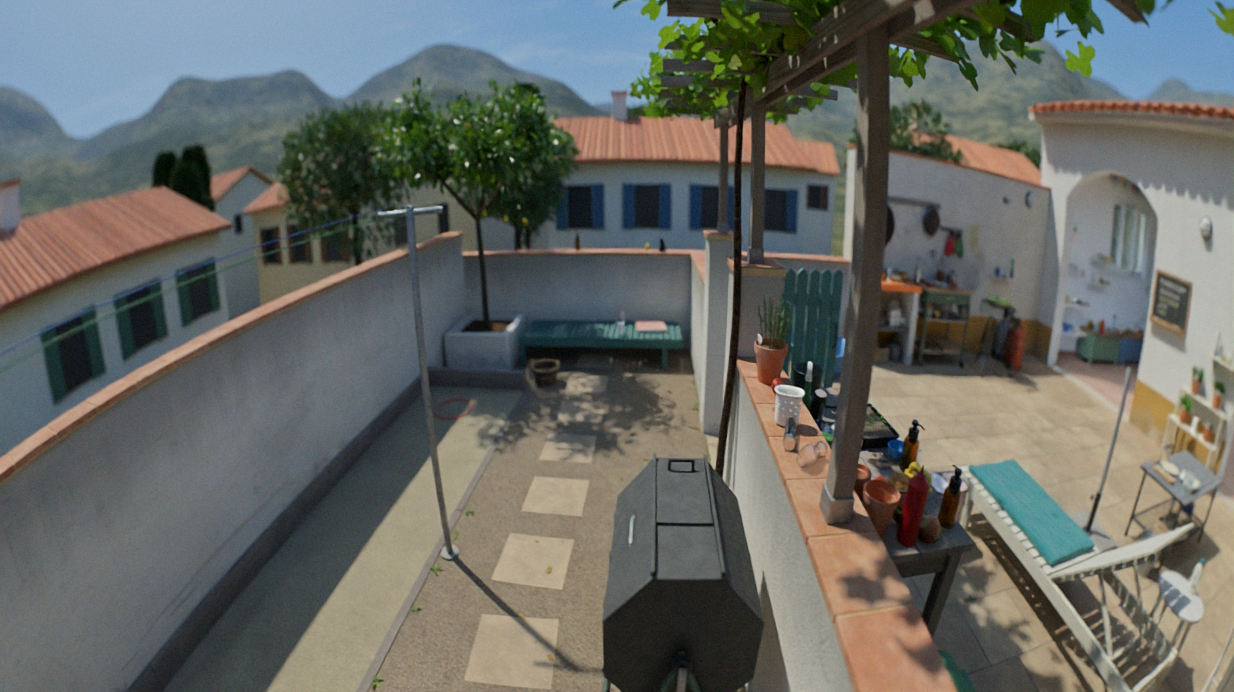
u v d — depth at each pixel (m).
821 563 1.117
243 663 1.682
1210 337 1.854
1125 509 2.139
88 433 1.127
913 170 5.139
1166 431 2.411
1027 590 1.929
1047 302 5.078
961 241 5.222
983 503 2.338
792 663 1.280
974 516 2.649
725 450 2.570
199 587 1.778
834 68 1.336
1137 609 1.165
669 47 1.682
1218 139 1.430
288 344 2.753
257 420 2.424
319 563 2.463
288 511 2.644
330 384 3.260
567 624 2.264
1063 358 5.282
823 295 3.761
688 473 1.660
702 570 1.241
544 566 2.646
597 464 3.646
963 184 5.070
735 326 2.448
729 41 1.651
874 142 1.000
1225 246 1.541
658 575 1.233
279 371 2.657
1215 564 1.106
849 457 1.204
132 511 1.368
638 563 1.341
